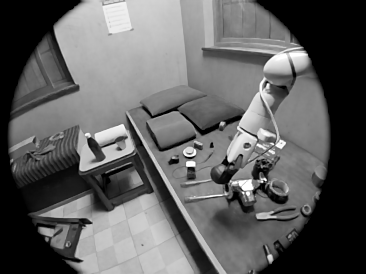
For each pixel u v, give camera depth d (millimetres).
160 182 1384
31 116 1186
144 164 1608
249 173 726
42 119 1251
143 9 1163
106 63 1279
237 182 610
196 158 870
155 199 1249
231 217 572
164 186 1342
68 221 1065
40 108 1197
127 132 1222
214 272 766
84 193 1350
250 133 390
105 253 936
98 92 1380
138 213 1167
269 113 337
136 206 1220
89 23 1047
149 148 1014
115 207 1237
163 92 1461
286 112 818
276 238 466
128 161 1040
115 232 1059
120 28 1173
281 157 765
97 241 1011
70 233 1009
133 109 1594
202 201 652
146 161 1641
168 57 1506
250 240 487
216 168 464
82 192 1338
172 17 1303
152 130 1022
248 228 523
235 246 483
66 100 1278
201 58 1355
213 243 506
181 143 1003
